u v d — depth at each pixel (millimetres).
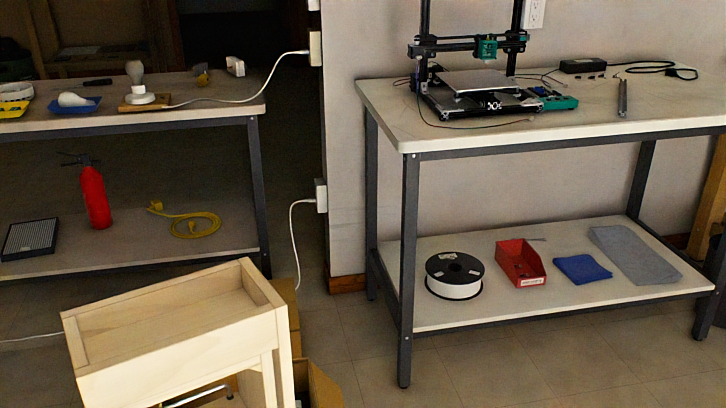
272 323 852
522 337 2164
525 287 2013
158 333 865
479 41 1706
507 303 1936
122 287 2461
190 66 5627
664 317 2259
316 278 2507
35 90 2201
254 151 2129
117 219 2522
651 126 1631
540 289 2002
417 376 1994
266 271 2369
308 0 1898
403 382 1925
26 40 4995
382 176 2212
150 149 3796
